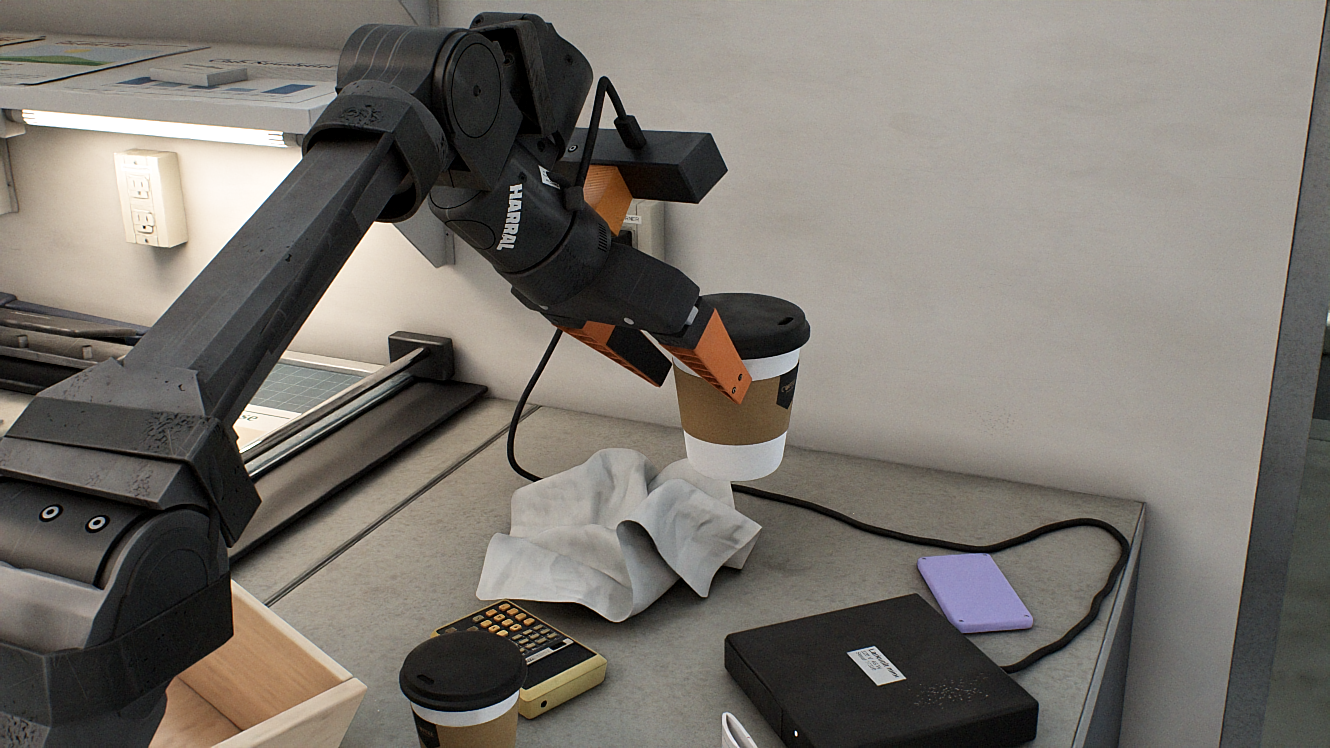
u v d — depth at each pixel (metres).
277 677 0.887
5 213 2.003
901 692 1.089
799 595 1.301
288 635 0.883
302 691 0.880
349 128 0.610
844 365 1.559
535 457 1.592
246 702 0.898
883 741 1.033
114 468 0.499
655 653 1.214
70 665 0.464
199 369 0.527
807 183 1.507
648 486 1.406
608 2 1.531
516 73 0.704
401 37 0.650
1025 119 1.395
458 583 1.330
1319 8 1.261
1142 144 1.358
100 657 0.469
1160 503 1.466
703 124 1.533
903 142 1.451
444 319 1.756
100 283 1.972
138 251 1.924
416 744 1.098
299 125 1.332
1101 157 1.377
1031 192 1.415
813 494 1.496
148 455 0.495
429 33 0.648
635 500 1.355
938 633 1.168
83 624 0.466
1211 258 1.367
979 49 1.390
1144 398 1.437
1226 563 1.458
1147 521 1.478
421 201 0.631
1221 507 1.442
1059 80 1.370
